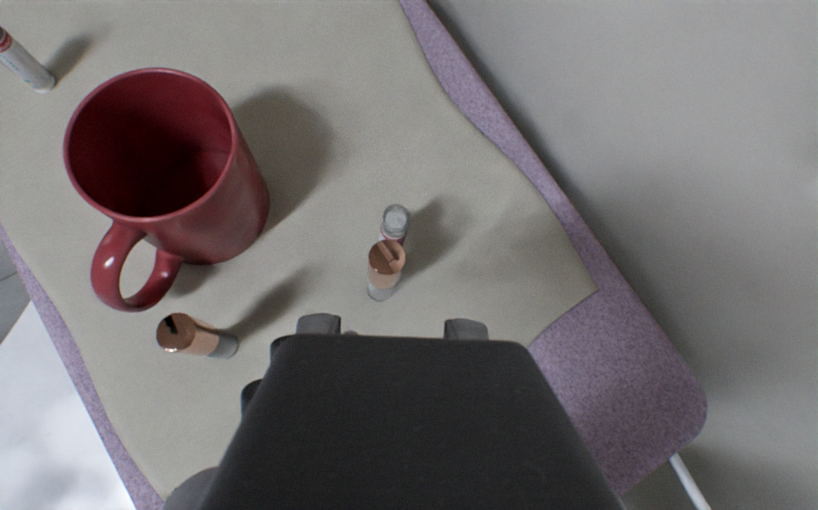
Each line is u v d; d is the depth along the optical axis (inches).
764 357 14.04
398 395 2.03
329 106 14.73
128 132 11.73
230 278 13.36
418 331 13.41
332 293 13.48
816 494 15.12
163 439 12.33
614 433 13.20
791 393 13.86
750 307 13.52
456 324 6.43
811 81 9.32
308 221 13.88
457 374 2.23
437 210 14.24
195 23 15.03
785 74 9.65
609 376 13.54
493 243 14.13
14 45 12.59
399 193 14.27
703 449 19.42
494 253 14.07
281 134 14.42
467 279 13.84
